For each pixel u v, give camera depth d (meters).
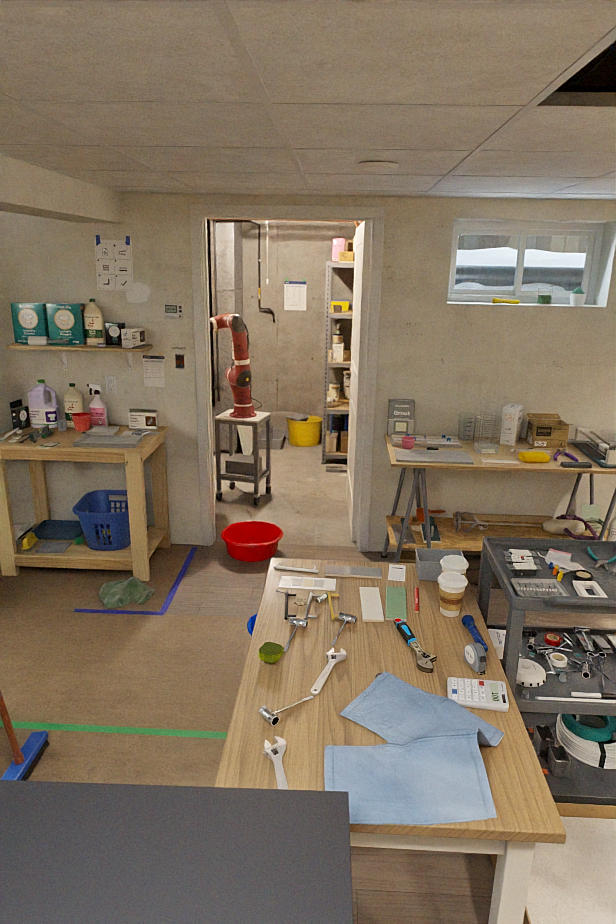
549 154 2.100
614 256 3.545
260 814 1.120
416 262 3.604
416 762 1.385
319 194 3.476
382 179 2.806
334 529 4.471
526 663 2.106
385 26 0.998
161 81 1.332
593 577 2.023
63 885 0.987
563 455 3.506
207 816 1.114
